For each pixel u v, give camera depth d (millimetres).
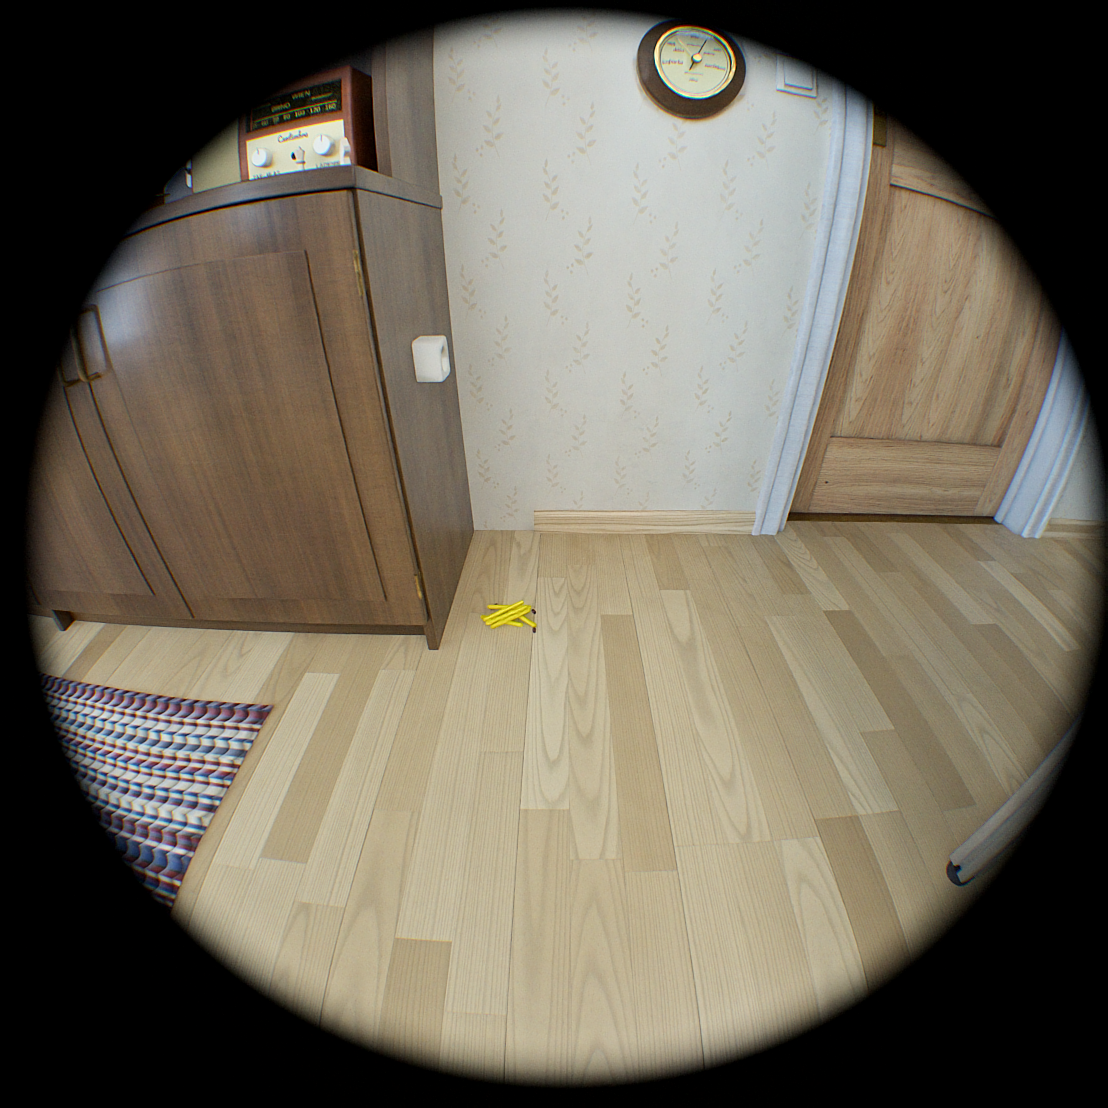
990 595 1033
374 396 601
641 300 947
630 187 830
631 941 502
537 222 865
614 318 967
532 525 1251
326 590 779
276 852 569
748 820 624
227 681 810
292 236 491
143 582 771
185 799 612
